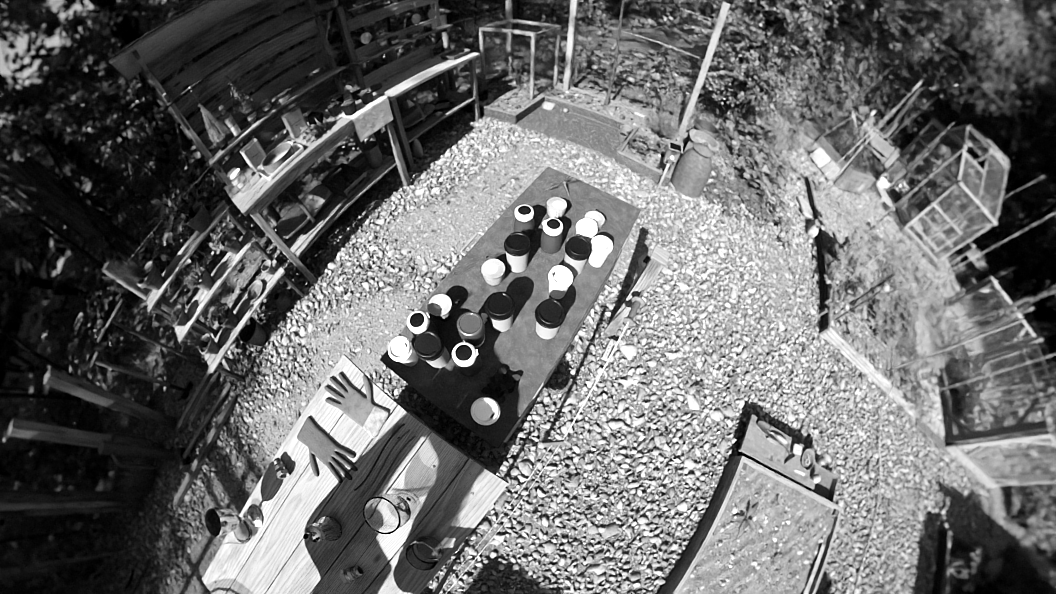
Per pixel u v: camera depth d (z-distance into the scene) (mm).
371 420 721
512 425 884
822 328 1592
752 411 1379
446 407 908
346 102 1347
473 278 1121
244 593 394
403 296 1760
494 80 2975
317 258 1927
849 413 1263
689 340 1619
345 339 1628
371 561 535
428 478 667
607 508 1216
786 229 2099
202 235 1116
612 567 1057
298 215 1727
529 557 1097
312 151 1286
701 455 1314
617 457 1340
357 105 1477
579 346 1620
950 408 948
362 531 577
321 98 1517
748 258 1925
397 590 498
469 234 1961
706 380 1502
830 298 1564
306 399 1445
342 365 801
